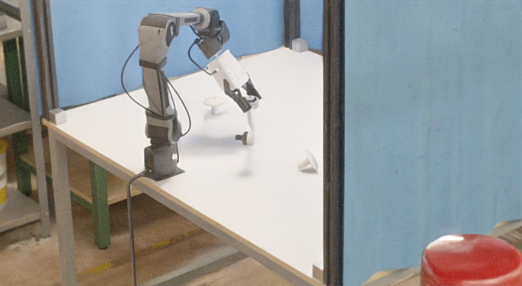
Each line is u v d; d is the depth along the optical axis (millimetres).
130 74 4142
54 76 3915
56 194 4068
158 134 3544
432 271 779
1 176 5089
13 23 4882
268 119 3930
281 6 4441
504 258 786
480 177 3178
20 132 5401
